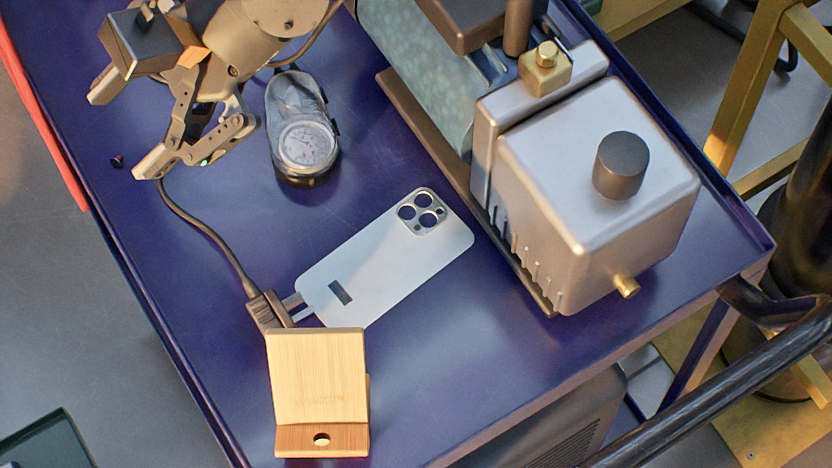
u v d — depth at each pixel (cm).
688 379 136.6
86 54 122.2
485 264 111.4
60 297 198.2
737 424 186.2
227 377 107.2
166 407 189.8
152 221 113.9
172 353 172.3
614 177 92.3
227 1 84.6
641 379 190.3
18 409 190.0
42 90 120.5
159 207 114.5
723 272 110.6
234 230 113.3
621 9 196.2
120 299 197.9
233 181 115.5
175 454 186.6
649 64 215.4
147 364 193.0
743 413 187.0
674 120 115.3
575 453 150.8
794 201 147.8
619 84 100.1
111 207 114.6
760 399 187.9
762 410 187.1
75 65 121.7
